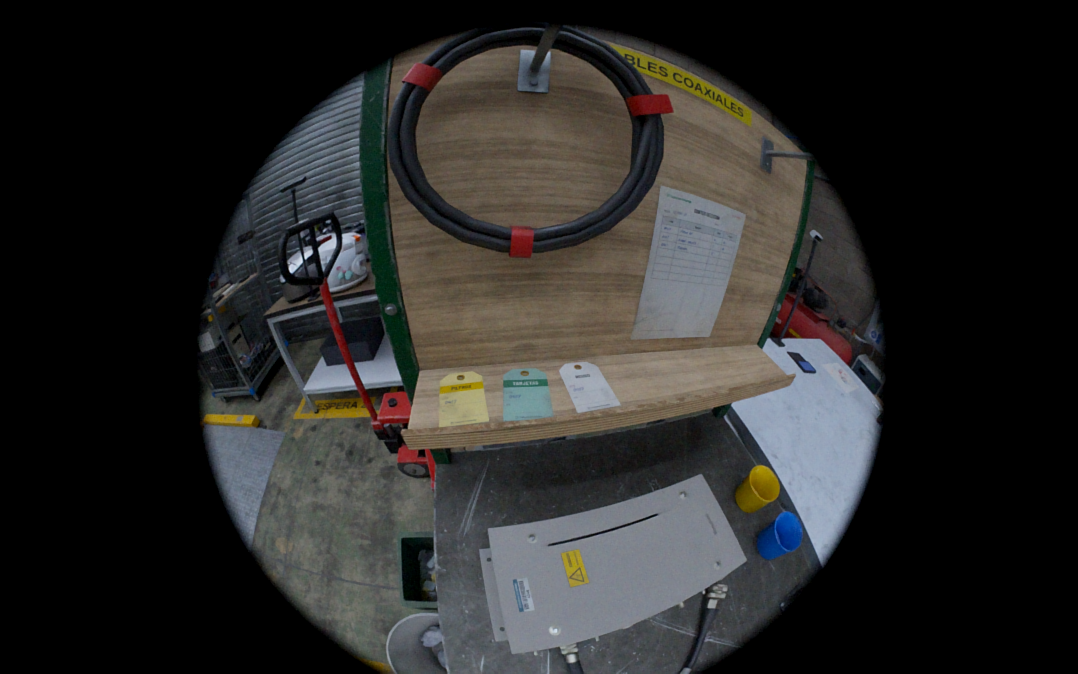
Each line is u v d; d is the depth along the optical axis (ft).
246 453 3.252
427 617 1.696
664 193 0.762
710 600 0.762
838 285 4.986
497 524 1.204
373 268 0.742
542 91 0.499
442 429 0.765
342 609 1.924
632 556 0.929
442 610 0.811
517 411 0.899
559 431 0.854
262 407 4.499
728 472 1.421
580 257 0.884
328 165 4.163
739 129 0.572
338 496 3.389
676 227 0.848
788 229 0.884
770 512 1.133
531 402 0.934
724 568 0.808
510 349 1.069
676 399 0.907
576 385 1.013
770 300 1.167
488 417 0.874
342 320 6.304
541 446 1.608
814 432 1.686
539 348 1.092
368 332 5.081
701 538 0.956
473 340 1.011
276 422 4.264
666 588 0.790
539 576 0.869
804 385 2.264
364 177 0.552
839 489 1.137
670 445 1.621
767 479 1.200
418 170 0.491
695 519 1.040
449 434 0.771
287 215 4.498
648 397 0.978
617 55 0.333
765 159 0.643
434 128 0.526
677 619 0.762
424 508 3.560
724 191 0.763
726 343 1.301
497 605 0.866
